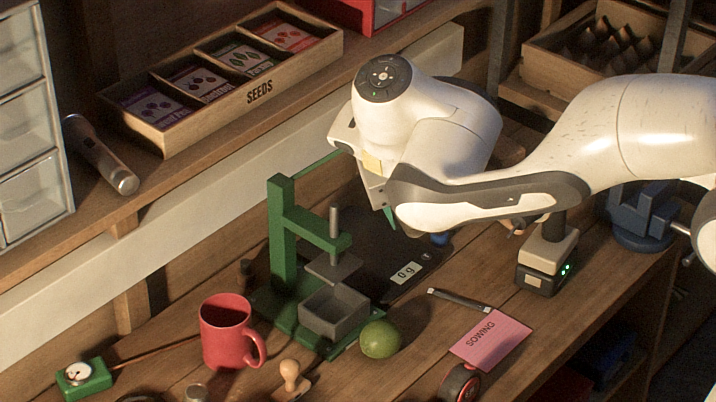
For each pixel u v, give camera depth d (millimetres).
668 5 2696
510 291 2038
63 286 1773
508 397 1850
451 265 2087
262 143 2034
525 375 1887
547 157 1263
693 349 3198
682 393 3075
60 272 1773
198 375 1875
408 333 1955
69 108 1588
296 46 1755
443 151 1372
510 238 2146
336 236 1844
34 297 1736
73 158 1575
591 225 2181
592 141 1234
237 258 2168
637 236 2126
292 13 1807
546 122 2936
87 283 1812
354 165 2339
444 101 1391
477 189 1312
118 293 1878
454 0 1922
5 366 1750
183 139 1583
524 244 2012
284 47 1753
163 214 1883
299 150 2093
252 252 2104
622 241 2129
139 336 1939
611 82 1246
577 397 2281
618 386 2402
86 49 1628
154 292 2022
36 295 1737
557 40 2566
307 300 1939
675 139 1175
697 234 1148
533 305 2012
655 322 2410
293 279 1995
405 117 1404
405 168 1375
